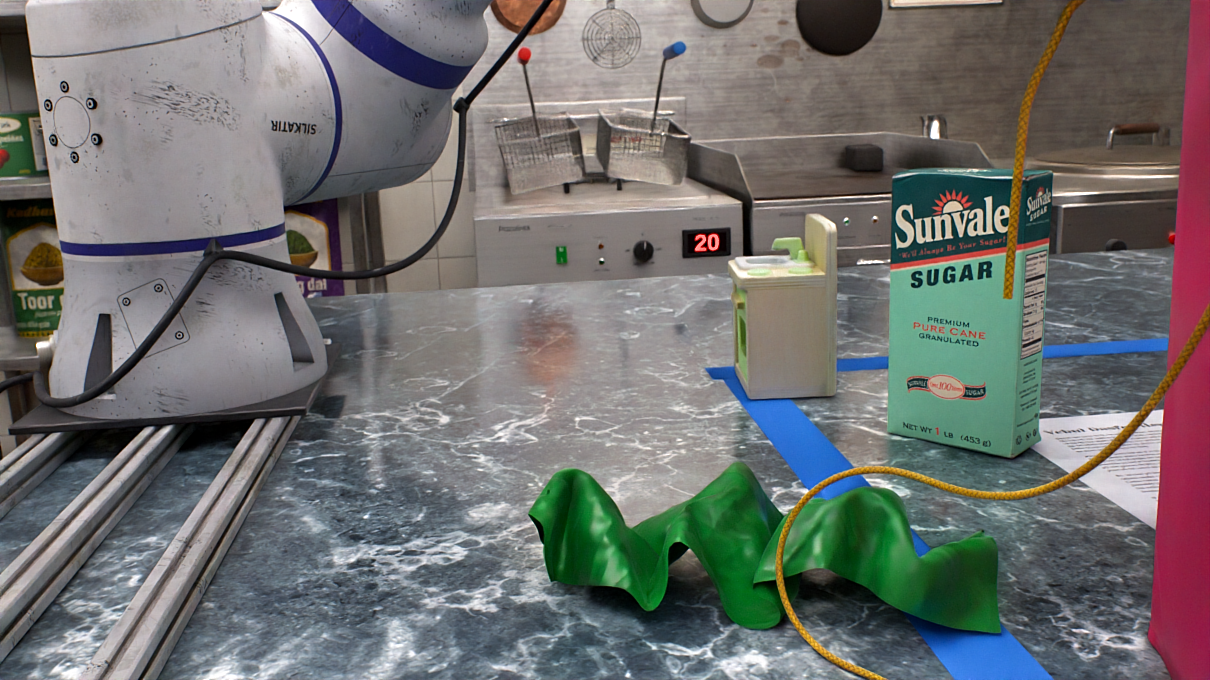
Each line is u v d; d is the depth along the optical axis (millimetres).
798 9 2874
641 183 2691
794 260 856
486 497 661
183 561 538
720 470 691
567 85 2866
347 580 557
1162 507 442
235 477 663
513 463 719
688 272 2250
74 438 782
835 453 713
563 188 2644
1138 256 1381
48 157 773
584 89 2873
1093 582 523
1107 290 1184
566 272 2223
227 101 766
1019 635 477
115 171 743
